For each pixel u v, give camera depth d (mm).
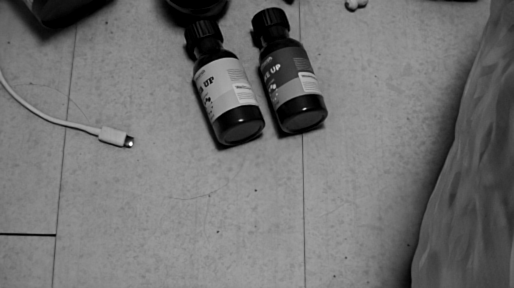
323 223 651
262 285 631
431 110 690
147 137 675
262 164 669
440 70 705
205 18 708
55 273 631
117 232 644
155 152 671
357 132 681
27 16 717
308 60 674
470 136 390
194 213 652
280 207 655
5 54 702
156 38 710
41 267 632
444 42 715
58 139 673
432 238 475
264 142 676
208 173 665
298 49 671
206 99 659
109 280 630
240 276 633
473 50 713
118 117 682
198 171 665
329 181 664
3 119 679
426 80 701
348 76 700
